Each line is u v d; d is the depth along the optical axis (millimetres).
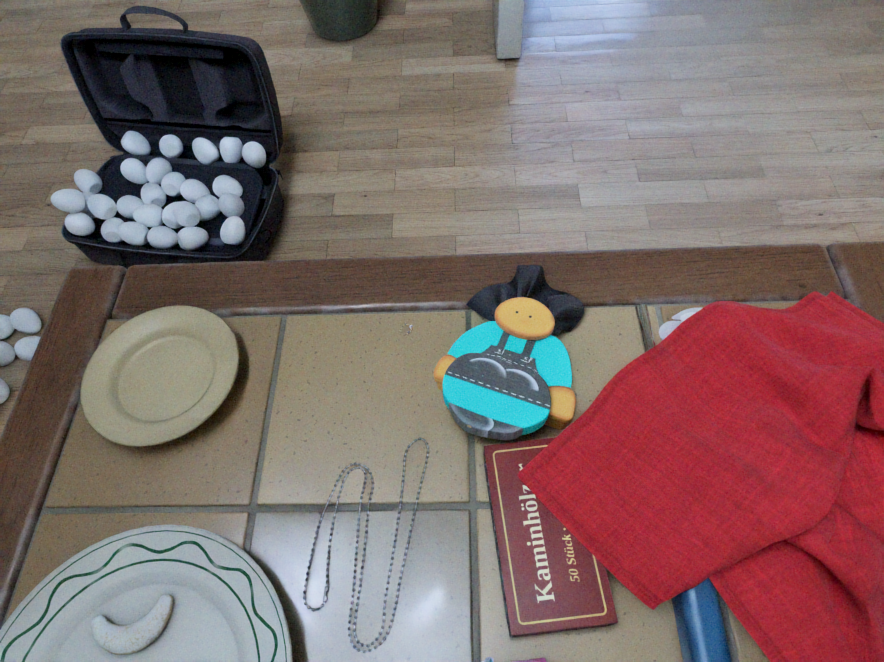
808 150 1349
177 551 376
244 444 427
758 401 399
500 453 390
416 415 431
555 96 1490
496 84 1526
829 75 1477
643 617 356
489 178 1355
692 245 1227
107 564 374
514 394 397
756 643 346
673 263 489
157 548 377
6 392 1106
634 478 372
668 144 1382
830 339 402
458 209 1312
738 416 386
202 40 1099
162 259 1199
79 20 1783
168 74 1219
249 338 473
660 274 484
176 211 1151
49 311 1226
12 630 354
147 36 1113
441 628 359
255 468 418
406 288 490
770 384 400
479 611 363
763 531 328
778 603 323
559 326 451
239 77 1182
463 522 390
